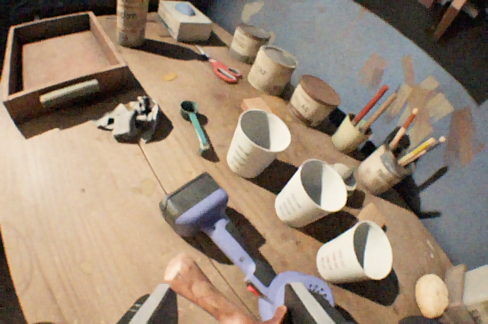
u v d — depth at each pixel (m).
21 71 0.336
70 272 0.194
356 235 0.310
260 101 0.507
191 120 0.397
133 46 0.529
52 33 0.444
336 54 0.565
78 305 0.174
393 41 0.432
